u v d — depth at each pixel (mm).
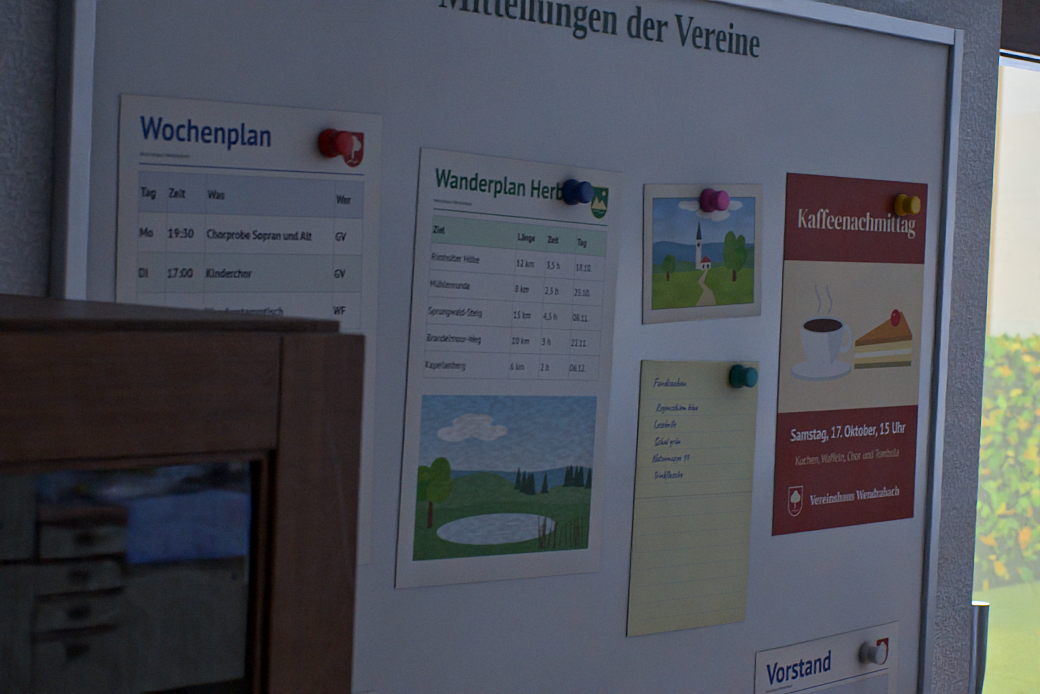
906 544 1874
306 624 931
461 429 1456
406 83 1402
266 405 907
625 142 1567
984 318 1971
